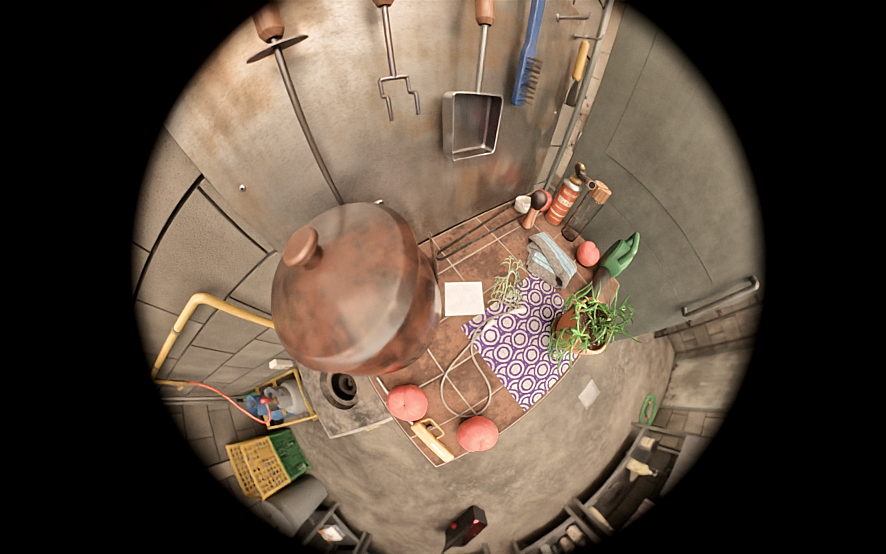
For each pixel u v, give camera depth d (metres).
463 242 0.482
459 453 0.208
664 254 0.263
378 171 0.243
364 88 0.116
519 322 0.367
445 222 0.475
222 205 0.080
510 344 0.340
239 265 0.152
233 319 0.178
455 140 0.255
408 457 0.588
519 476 0.454
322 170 0.153
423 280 0.186
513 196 0.574
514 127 0.302
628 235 0.402
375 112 0.156
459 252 0.465
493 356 0.330
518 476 0.455
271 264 0.216
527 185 0.565
